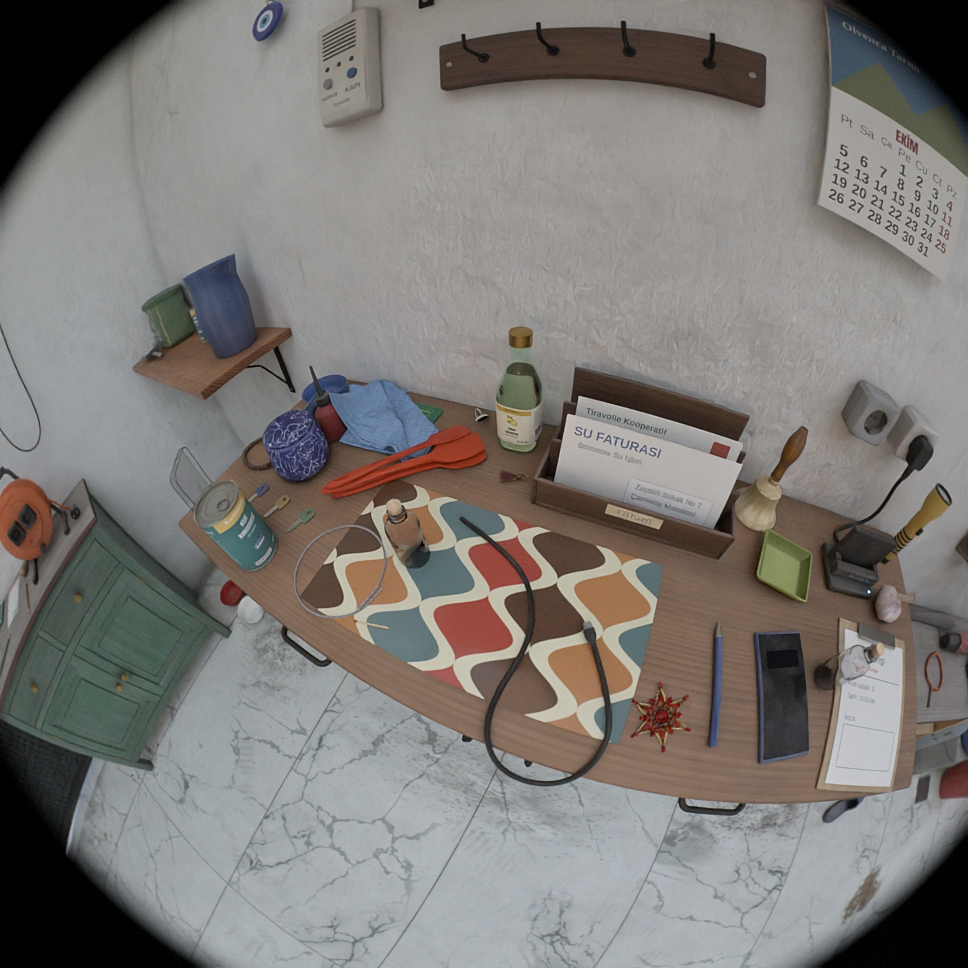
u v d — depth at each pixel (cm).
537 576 39.3
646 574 38.8
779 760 21.2
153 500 93.4
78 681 37.5
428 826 68.9
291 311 62.7
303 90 25.5
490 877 56.8
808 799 16.9
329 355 68.1
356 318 58.0
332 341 64.7
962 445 22.4
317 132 31.8
